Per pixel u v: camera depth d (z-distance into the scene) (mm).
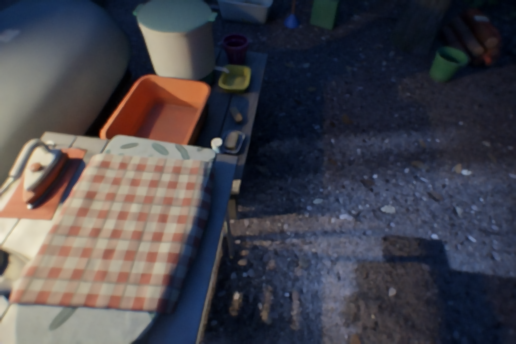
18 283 561
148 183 704
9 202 742
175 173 724
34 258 589
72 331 518
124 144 774
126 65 1555
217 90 1495
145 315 539
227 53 1560
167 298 560
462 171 1797
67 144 864
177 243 615
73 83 1242
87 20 1424
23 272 579
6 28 1319
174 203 676
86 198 666
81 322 527
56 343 507
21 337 510
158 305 546
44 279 565
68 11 1439
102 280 568
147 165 735
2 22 1353
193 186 703
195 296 635
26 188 718
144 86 1291
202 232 663
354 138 1921
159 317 607
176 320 606
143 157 748
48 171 760
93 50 1365
